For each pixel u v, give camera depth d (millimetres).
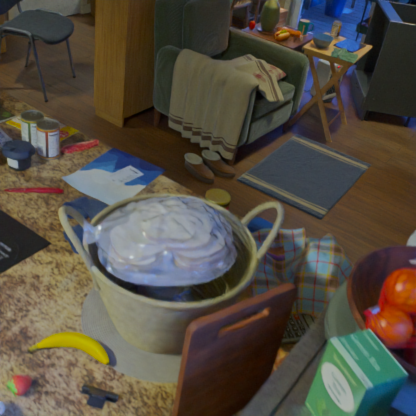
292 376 826
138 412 1112
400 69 4322
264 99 3635
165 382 1176
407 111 4515
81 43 5141
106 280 1074
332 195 3582
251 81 3351
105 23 3633
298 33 4253
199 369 954
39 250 1451
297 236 1566
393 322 731
